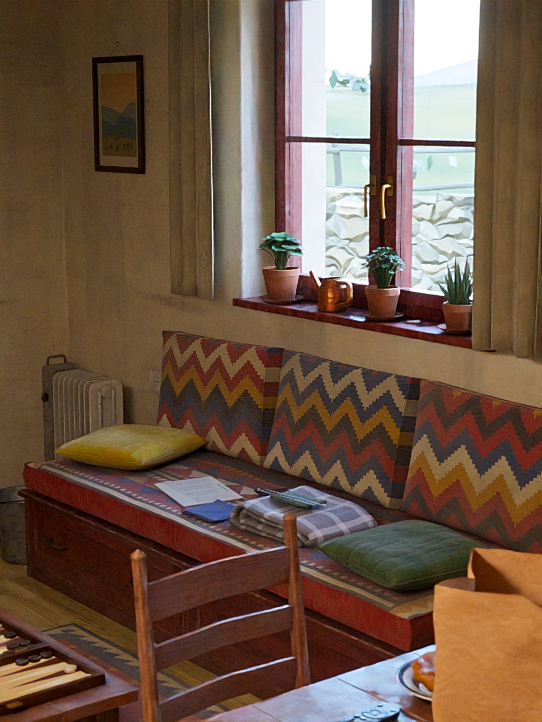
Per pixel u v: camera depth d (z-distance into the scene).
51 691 2.917
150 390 5.527
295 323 4.817
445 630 1.639
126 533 4.486
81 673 3.042
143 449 4.736
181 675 4.175
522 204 3.812
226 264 5.093
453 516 4.066
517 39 3.790
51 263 5.973
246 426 4.839
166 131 5.305
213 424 4.963
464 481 4.038
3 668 3.071
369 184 4.592
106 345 5.820
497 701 1.631
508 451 3.913
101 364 5.870
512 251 3.892
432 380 4.316
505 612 1.606
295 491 4.207
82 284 5.920
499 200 3.879
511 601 1.605
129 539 4.430
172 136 5.101
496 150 3.872
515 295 3.886
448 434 4.095
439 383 4.218
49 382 5.673
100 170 5.660
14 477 6.005
